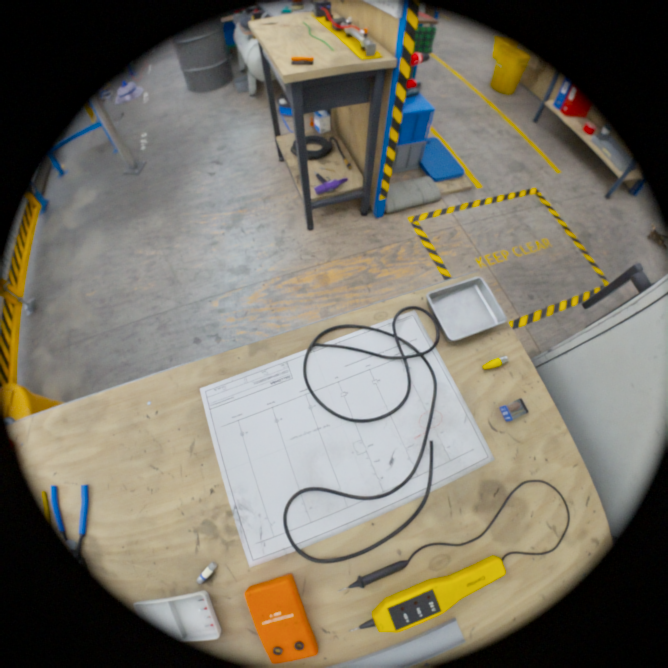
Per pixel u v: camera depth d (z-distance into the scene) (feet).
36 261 5.643
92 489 1.453
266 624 1.168
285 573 1.338
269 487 1.492
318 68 3.192
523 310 5.218
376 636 1.224
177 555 1.352
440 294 1.903
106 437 1.566
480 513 1.443
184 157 6.769
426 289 1.944
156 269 5.505
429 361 1.755
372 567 1.353
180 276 5.442
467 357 1.767
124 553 1.337
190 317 5.119
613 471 1.559
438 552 1.376
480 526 1.419
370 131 4.322
